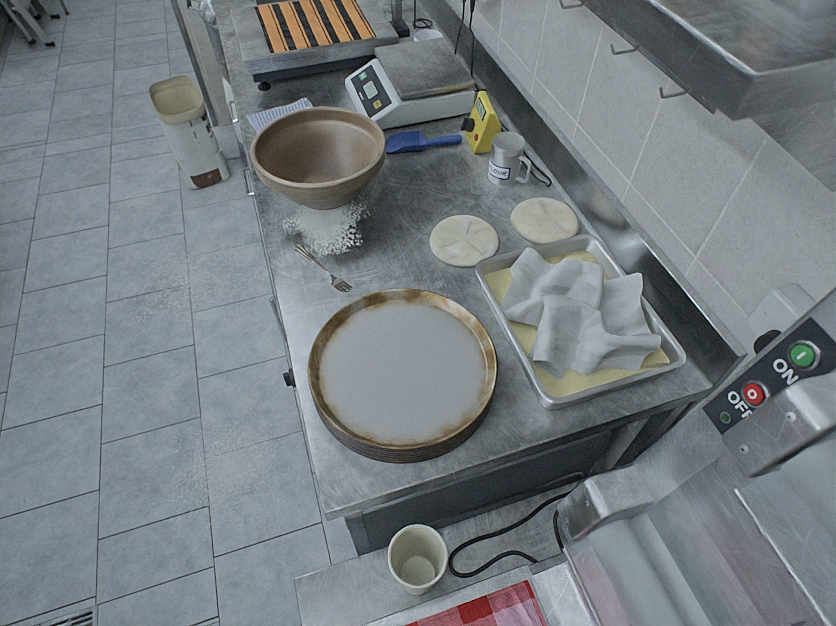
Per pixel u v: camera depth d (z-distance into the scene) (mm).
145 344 2067
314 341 901
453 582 901
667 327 995
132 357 2031
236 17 1551
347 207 1207
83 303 2191
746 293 824
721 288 872
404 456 803
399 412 841
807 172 681
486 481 1182
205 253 2364
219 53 2293
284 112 1426
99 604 1523
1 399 1922
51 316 2150
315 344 899
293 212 1197
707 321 892
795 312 701
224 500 1702
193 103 2623
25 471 1760
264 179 1090
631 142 995
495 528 955
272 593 1539
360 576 907
